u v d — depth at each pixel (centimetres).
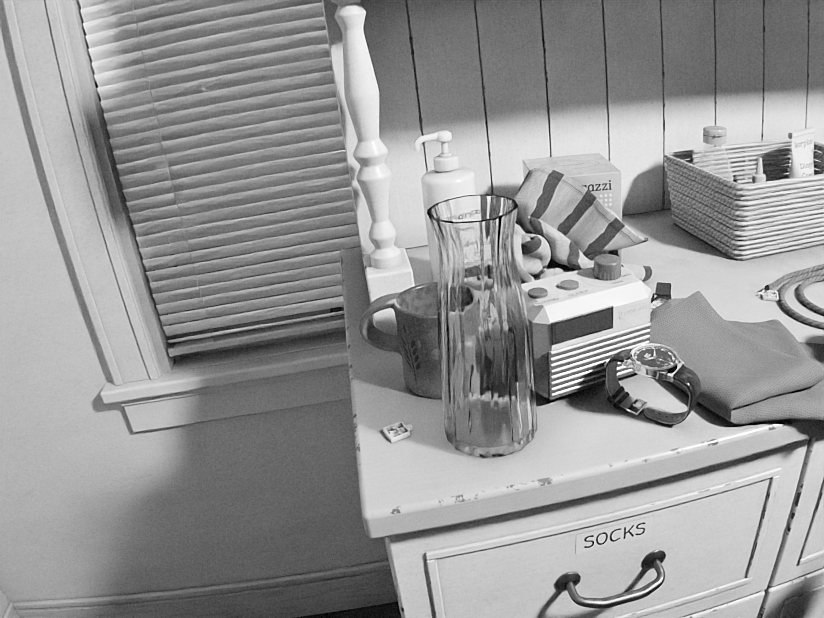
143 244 108.1
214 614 143.8
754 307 70.4
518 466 52.1
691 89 94.8
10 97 92.6
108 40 93.2
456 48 88.3
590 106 94.2
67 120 94.1
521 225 83.3
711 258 83.9
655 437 52.9
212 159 103.1
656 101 95.0
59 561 133.5
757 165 91.2
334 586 143.9
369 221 74.6
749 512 58.2
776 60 94.2
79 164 97.3
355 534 139.5
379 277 69.8
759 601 65.6
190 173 104.3
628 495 54.3
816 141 101.1
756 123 98.5
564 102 93.5
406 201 96.9
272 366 114.8
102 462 123.5
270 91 100.6
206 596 141.3
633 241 79.2
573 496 51.2
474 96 91.5
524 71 90.8
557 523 54.5
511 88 91.7
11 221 101.0
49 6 85.8
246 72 98.2
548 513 53.8
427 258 95.6
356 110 63.6
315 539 138.7
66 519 128.6
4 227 101.2
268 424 124.6
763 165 96.8
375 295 70.6
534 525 54.2
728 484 55.5
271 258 112.5
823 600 68.6
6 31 88.1
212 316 115.6
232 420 123.1
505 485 50.3
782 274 77.0
